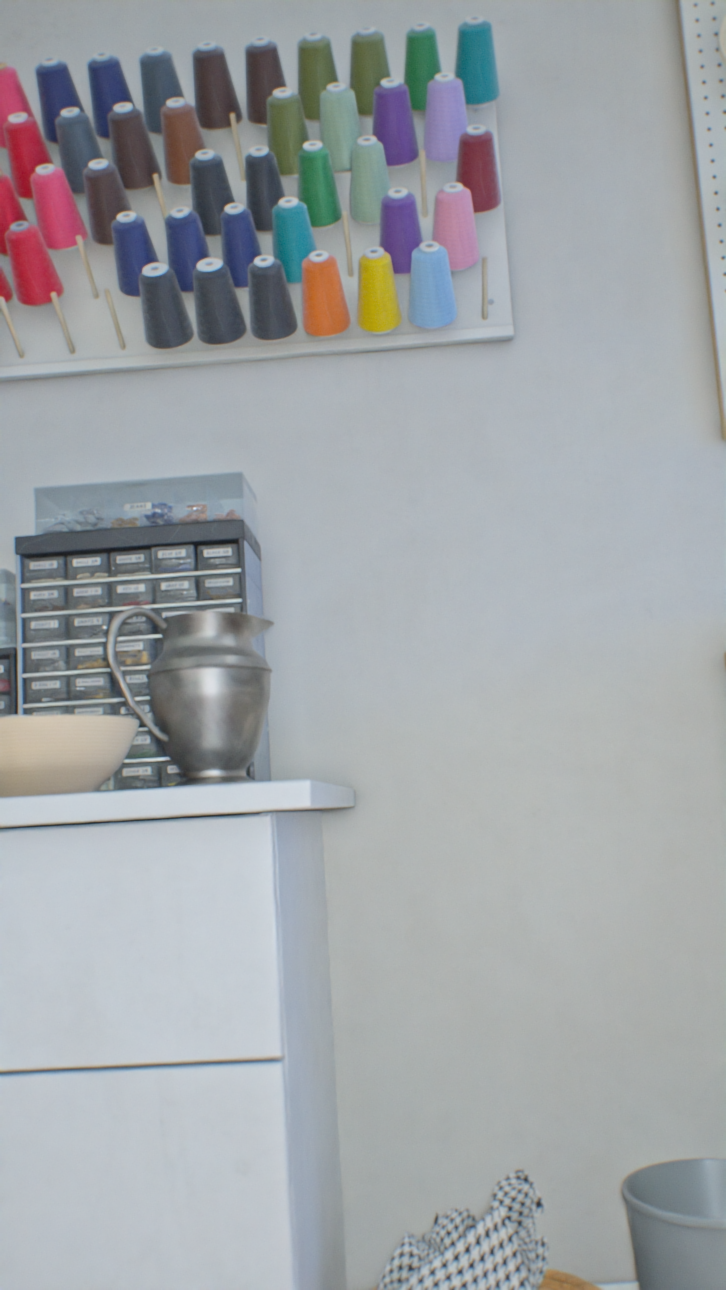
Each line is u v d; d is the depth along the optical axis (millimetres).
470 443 1678
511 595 1644
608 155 1726
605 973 1564
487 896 1588
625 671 1619
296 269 1654
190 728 1240
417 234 1635
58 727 1140
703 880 1573
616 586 1636
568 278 1704
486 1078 1555
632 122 1731
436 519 1666
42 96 1687
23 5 1823
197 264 1614
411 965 1582
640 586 1634
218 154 1751
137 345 1717
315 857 1414
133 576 1517
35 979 1057
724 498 1644
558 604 1638
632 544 1643
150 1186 1026
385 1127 1555
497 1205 1184
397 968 1583
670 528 1643
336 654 1648
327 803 1195
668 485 1652
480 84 1670
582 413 1674
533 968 1571
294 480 1687
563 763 1607
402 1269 1146
